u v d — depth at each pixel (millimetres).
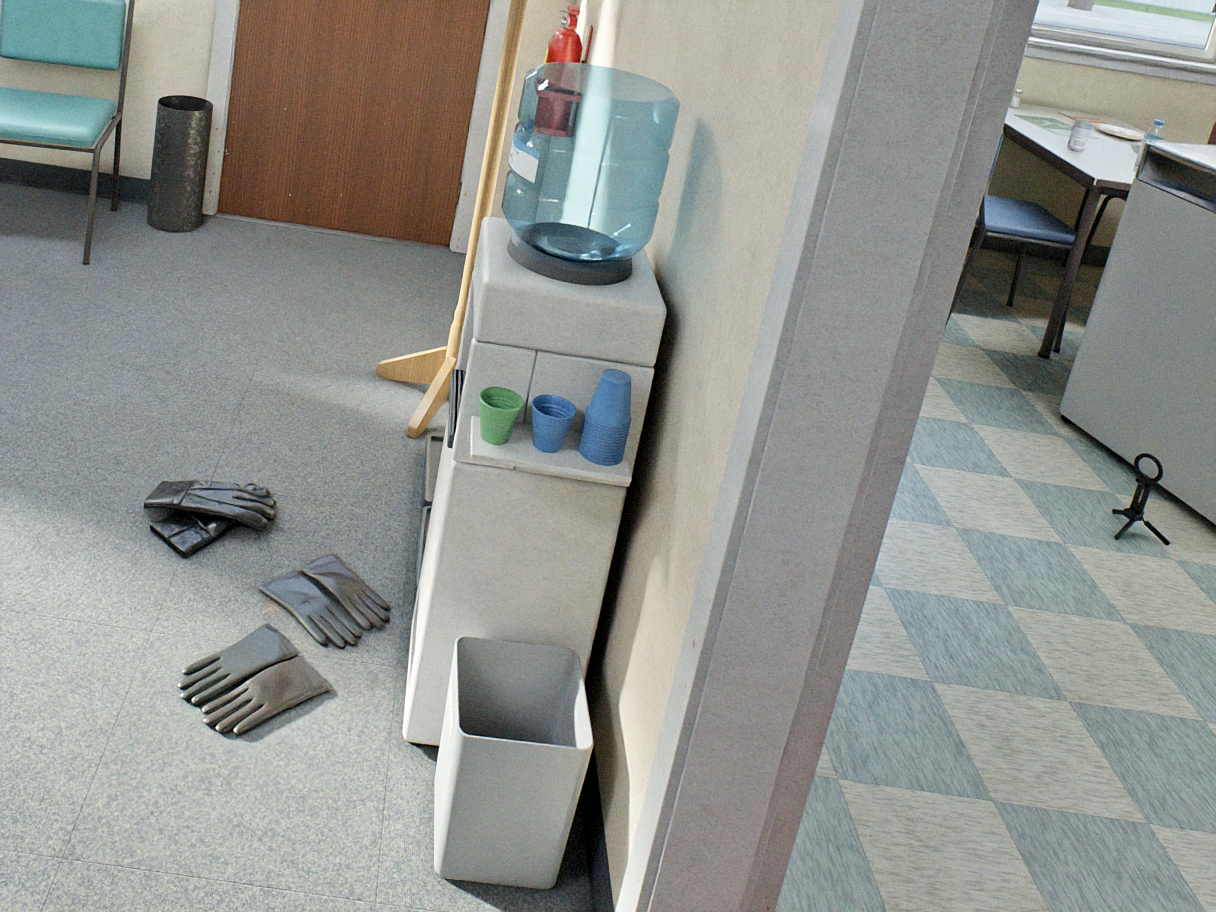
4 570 2371
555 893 1852
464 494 1951
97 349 3287
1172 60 5144
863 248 1307
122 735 2021
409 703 2069
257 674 2177
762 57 1655
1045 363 4214
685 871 1535
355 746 2074
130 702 2093
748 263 1566
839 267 1313
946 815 2125
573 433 1902
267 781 1974
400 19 4189
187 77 4262
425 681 2049
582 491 1944
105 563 2437
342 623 2358
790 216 1371
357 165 4334
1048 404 3883
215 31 4198
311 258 4130
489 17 4176
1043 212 4472
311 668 2226
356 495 2802
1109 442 3582
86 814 1862
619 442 1819
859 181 1287
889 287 1318
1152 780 2289
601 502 1949
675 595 1667
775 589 1422
